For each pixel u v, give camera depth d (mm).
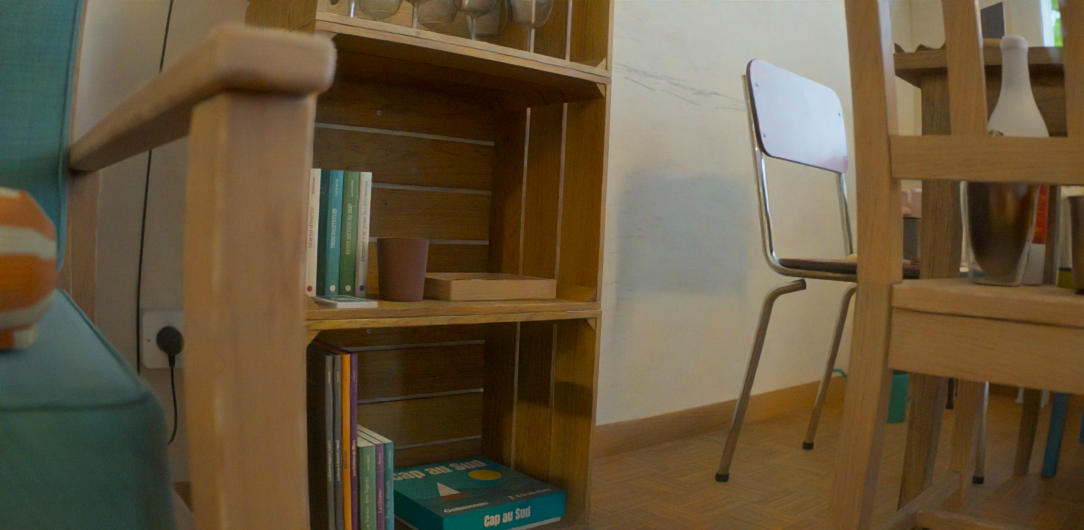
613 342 1677
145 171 1022
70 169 833
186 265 349
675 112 1759
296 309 338
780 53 2035
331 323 925
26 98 717
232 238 316
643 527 1251
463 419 1418
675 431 1822
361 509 989
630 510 1333
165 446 352
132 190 1011
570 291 1249
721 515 1312
